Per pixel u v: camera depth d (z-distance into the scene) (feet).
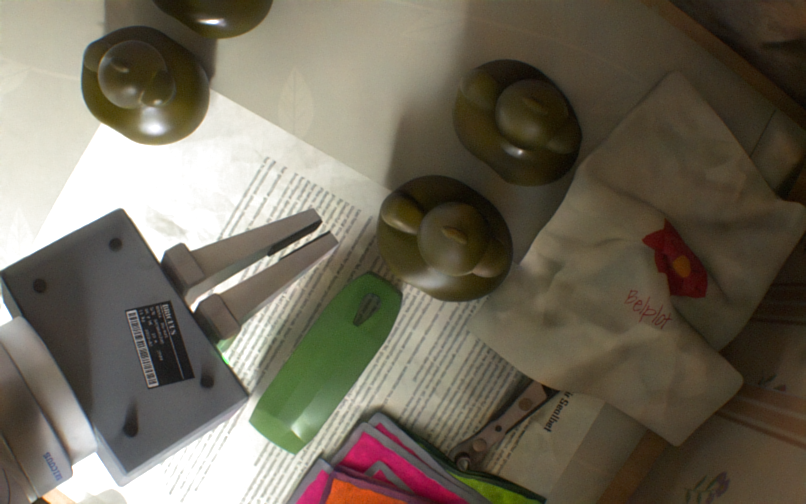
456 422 1.750
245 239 1.272
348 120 1.773
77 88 1.770
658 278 1.611
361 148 1.771
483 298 1.760
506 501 1.730
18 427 0.941
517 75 1.645
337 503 1.693
